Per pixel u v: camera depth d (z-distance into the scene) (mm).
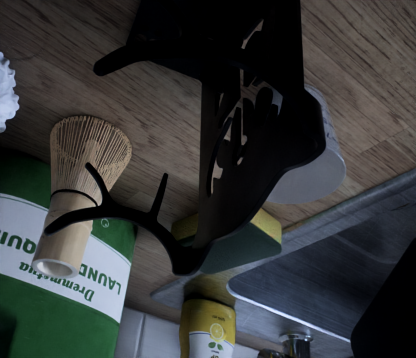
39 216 358
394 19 256
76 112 335
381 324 88
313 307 684
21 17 271
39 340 323
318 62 284
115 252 404
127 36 277
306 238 458
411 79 289
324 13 256
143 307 656
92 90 316
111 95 318
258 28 267
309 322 666
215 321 591
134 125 342
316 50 276
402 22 257
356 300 761
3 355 306
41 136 360
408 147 341
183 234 432
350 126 327
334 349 748
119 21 269
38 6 265
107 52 288
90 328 358
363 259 821
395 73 286
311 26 263
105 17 268
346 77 292
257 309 625
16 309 319
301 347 679
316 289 704
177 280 568
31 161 375
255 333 705
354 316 741
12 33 281
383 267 844
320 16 258
